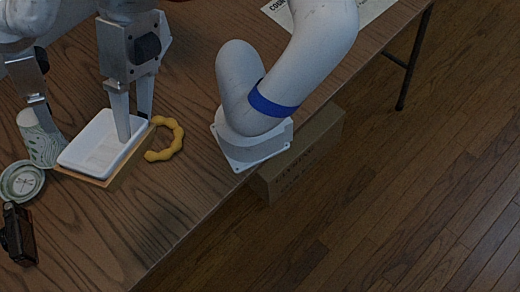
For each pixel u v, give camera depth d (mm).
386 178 1770
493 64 1983
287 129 953
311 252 1656
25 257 874
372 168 1793
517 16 2096
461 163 1781
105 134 729
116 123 683
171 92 1083
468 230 1661
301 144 1623
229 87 744
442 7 2145
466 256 1619
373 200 1733
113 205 960
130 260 904
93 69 1128
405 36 2080
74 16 1199
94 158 698
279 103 674
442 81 1958
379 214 1707
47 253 920
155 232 927
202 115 1049
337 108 1682
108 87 634
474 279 1582
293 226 1704
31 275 902
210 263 1659
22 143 1042
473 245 1635
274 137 931
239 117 714
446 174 1764
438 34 2074
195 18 1185
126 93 648
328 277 1613
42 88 808
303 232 1691
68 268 904
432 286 1580
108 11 591
